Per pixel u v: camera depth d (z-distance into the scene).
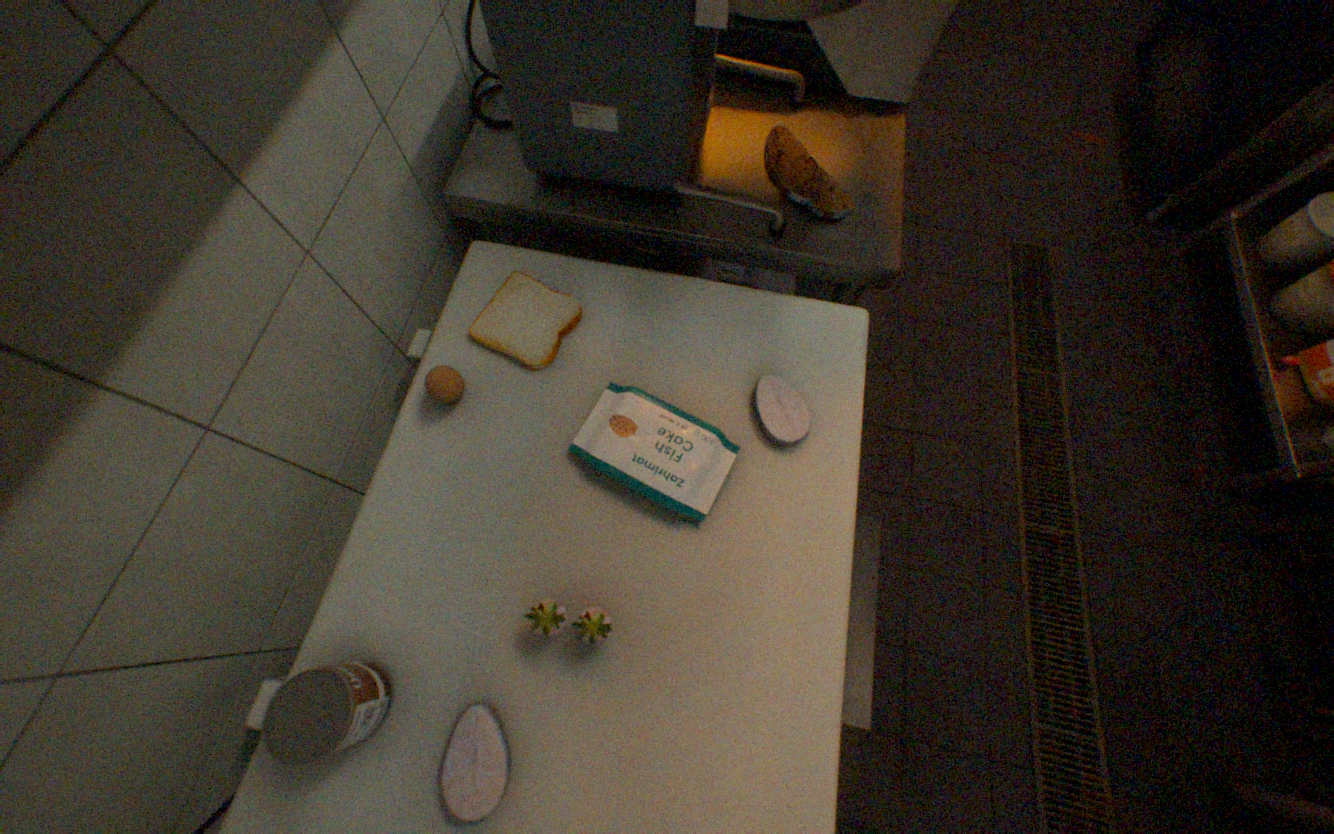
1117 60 2.113
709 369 0.650
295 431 0.563
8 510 0.341
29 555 0.356
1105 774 1.214
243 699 0.568
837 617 0.544
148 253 0.388
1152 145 1.738
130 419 0.398
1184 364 1.607
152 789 0.485
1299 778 1.218
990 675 1.286
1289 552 1.401
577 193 0.717
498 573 0.559
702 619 0.543
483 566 0.562
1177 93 1.690
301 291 0.533
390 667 0.525
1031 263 1.748
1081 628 1.336
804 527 0.578
